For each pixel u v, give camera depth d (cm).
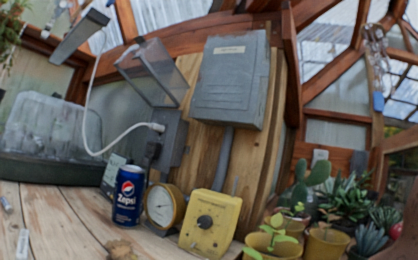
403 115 192.3
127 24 69.5
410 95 144.4
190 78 47.4
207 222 26.6
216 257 25.4
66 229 20.3
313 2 43.8
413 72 109.5
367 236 20.7
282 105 40.4
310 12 44.2
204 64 36.4
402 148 46.6
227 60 33.7
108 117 80.1
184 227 29.0
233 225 28.8
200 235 27.6
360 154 81.9
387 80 153.5
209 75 35.1
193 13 60.5
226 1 48.2
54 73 84.5
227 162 36.6
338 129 103.0
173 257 24.1
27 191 24.0
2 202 14.0
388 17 78.5
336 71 106.3
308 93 115.7
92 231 23.6
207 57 36.2
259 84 29.9
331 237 26.1
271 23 39.8
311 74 114.2
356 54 98.2
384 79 155.0
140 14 70.5
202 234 27.5
